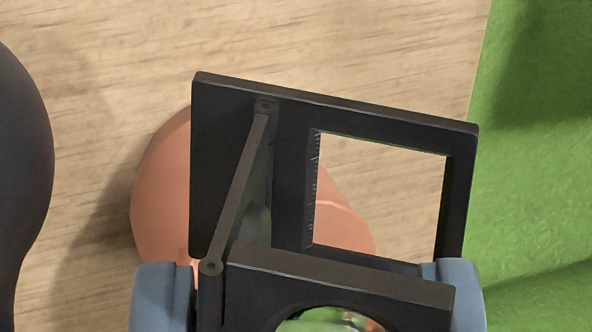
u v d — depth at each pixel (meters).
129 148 0.464
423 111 0.510
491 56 0.938
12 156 0.369
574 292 1.110
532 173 1.025
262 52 0.463
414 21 0.482
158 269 0.274
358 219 0.436
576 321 1.090
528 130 0.996
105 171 0.466
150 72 0.449
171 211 0.435
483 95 0.956
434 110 0.512
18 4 0.415
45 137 0.384
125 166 0.468
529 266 1.089
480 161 0.995
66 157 0.456
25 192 0.373
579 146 1.029
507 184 1.021
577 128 1.016
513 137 0.994
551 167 1.030
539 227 1.066
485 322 0.264
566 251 1.097
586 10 0.948
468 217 1.025
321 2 0.461
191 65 0.454
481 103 0.960
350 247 0.443
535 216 1.056
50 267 0.481
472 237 1.041
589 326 1.088
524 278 1.100
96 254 0.486
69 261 0.483
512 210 1.041
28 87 0.383
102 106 0.449
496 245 1.058
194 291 0.279
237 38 0.455
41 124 0.383
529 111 0.985
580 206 1.071
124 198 0.476
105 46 0.436
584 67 0.981
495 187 1.018
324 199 0.427
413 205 0.537
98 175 0.466
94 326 0.506
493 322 1.079
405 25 0.481
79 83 0.441
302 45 0.468
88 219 0.475
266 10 0.453
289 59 0.469
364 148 0.508
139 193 0.453
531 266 1.090
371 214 0.531
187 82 0.458
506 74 0.954
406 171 0.525
